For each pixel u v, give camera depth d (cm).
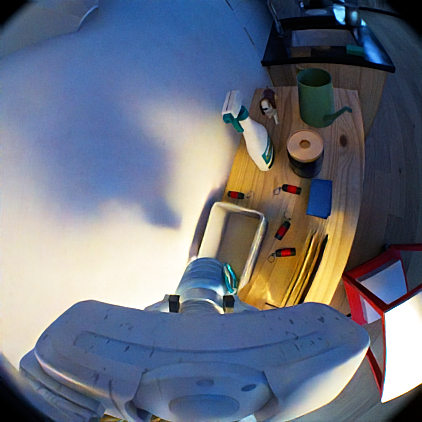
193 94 33.4
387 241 68.3
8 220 12.0
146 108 26.1
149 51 20.8
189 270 20.7
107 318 7.7
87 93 16.7
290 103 45.0
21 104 9.1
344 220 32.0
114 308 9.0
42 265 17.3
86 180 21.8
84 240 23.6
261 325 8.2
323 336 6.1
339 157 34.4
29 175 13.9
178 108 31.7
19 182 12.7
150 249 36.7
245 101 51.9
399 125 61.3
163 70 25.1
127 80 20.8
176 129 33.3
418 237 49.9
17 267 13.4
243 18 33.7
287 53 45.2
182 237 44.7
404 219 60.7
